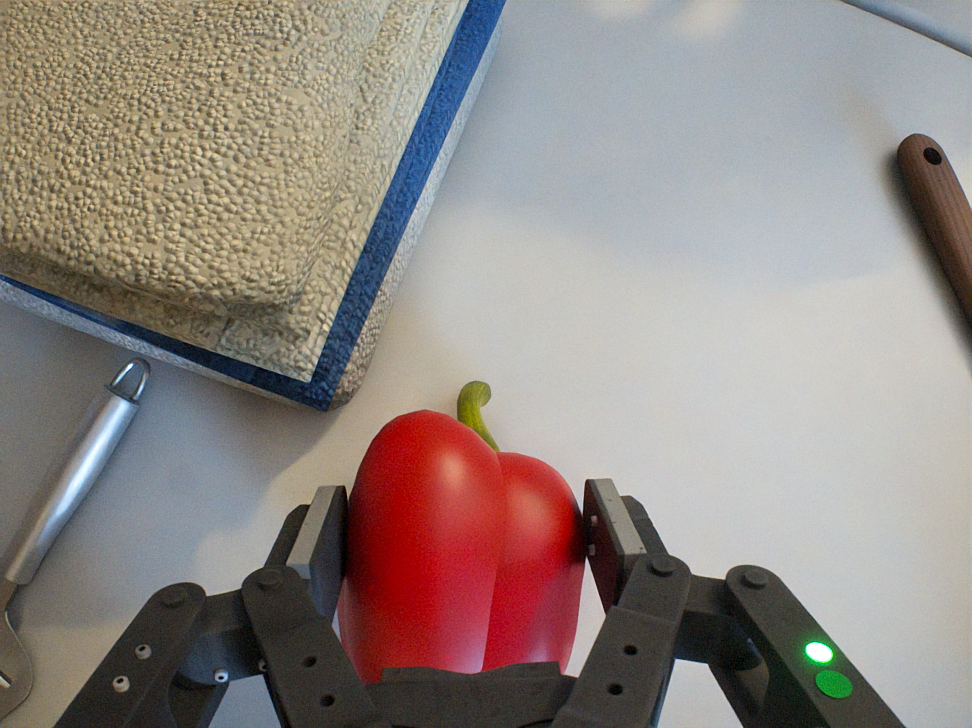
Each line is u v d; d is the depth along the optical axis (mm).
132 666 92
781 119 261
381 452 149
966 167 257
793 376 227
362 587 142
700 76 268
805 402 224
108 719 81
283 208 137
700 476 216
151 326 155
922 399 224
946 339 232
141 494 213
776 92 266
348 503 173
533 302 235
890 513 212
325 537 134
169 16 152
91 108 140
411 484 142
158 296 133
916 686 193
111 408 205
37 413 221
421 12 174
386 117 164
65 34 145
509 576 144
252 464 216
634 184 250
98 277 131
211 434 219
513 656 141
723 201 249
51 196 132
